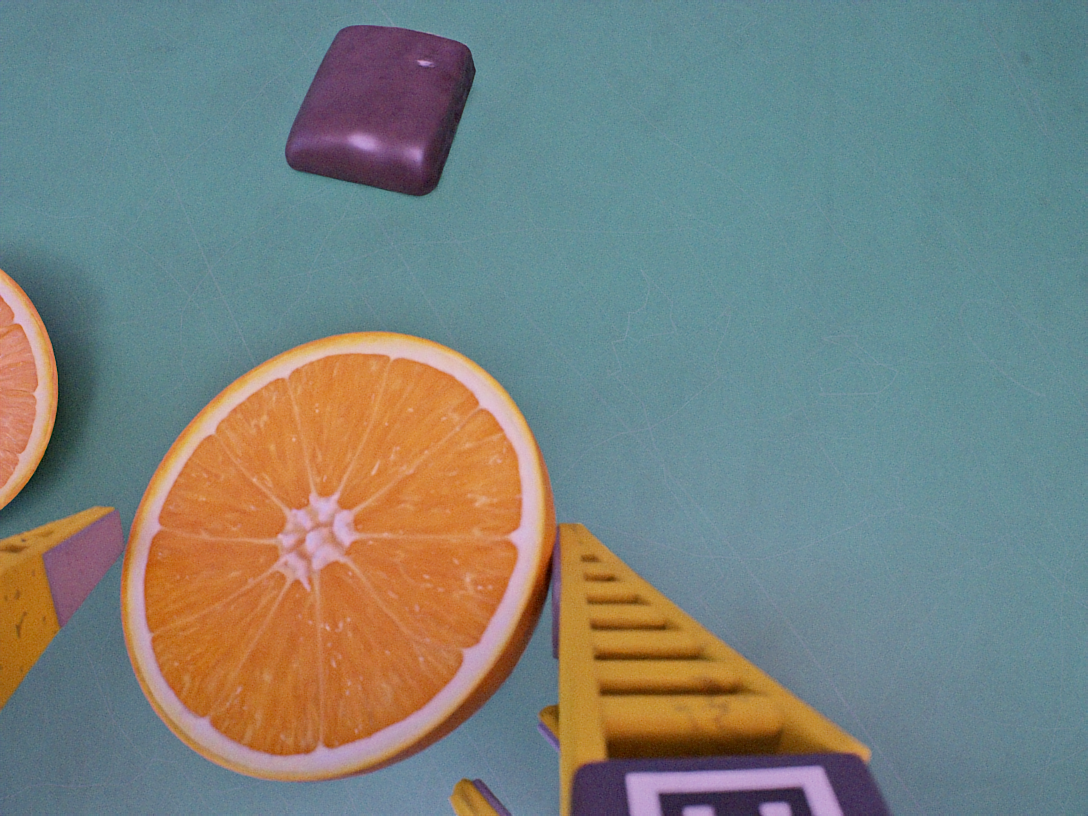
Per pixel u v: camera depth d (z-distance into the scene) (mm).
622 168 255
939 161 269
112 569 209
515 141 255
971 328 251
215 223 239
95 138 245
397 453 132
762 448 234
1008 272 259
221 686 118
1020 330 253
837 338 245
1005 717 217
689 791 63
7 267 230
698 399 236
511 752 206
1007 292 256
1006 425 243
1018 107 281
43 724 195
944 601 225
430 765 203
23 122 245
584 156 255
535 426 230
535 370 234
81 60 253
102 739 196
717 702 78
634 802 62
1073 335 255
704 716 76
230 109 251
